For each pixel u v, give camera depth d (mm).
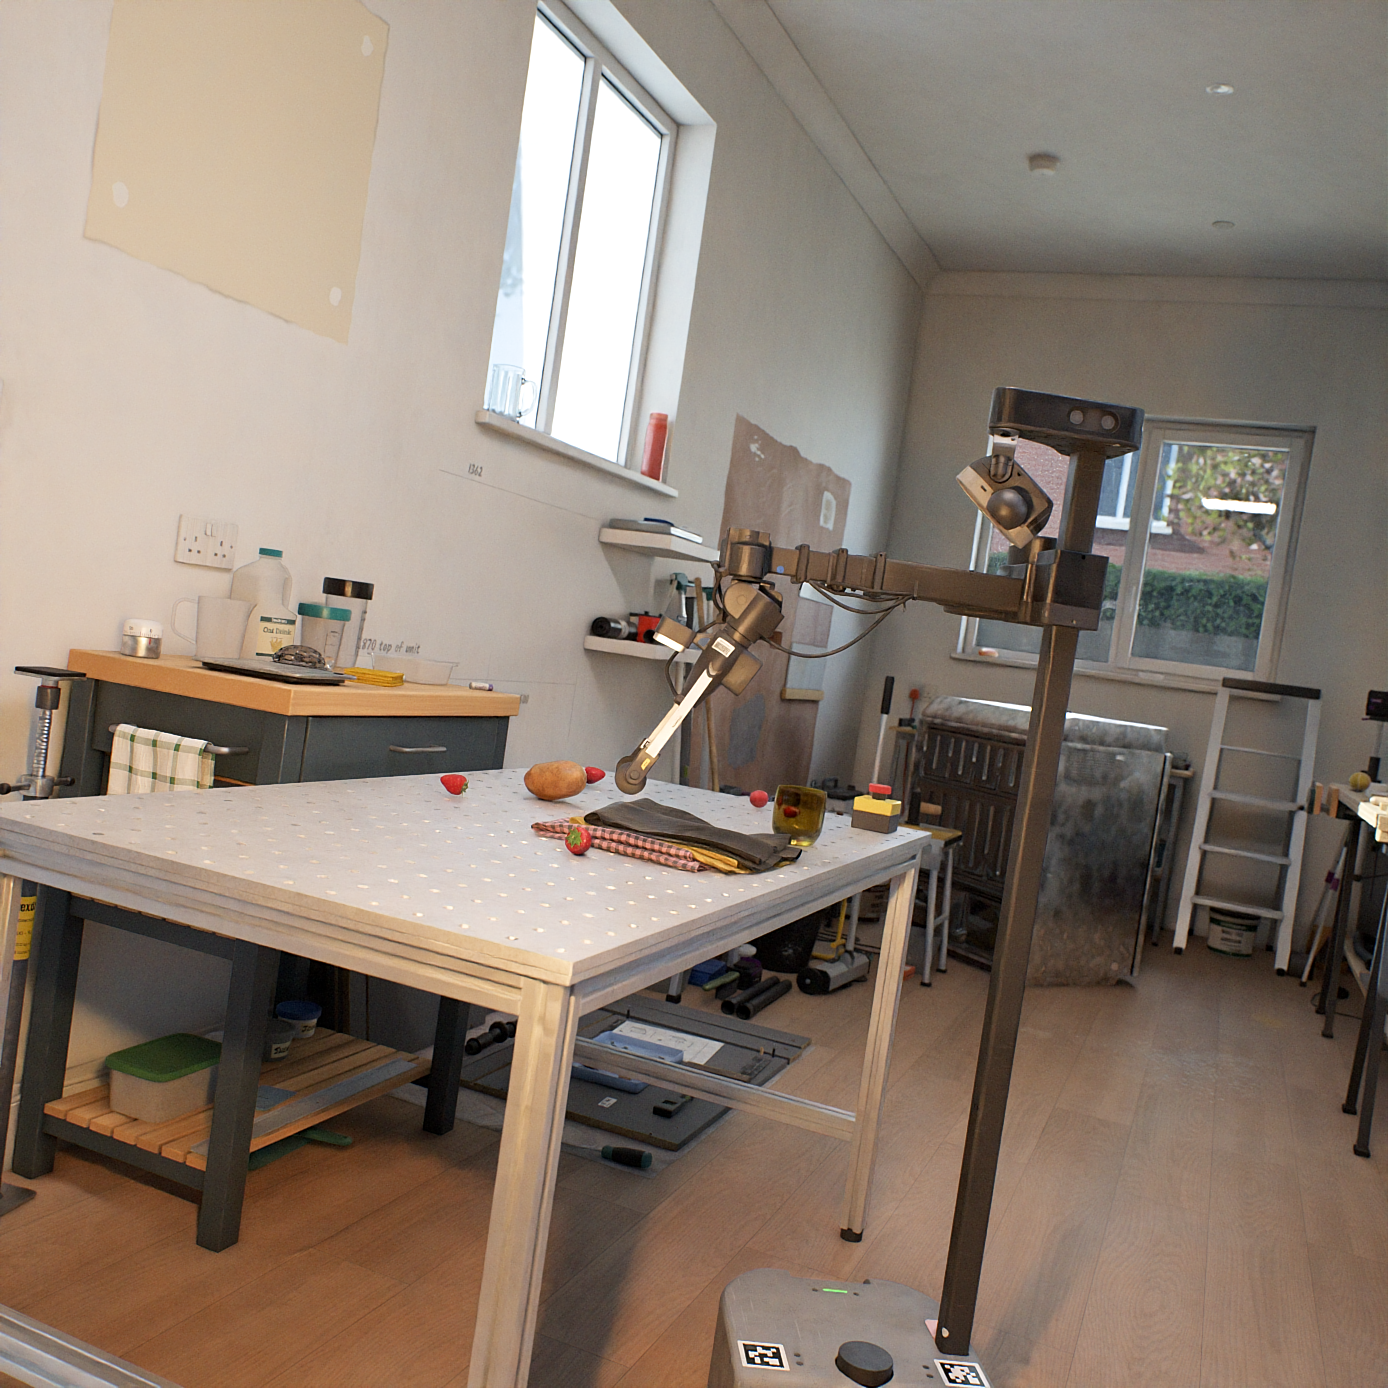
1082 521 1704
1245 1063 4066
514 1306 1155
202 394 2397
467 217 3067
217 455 2453
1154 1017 4499
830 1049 3594
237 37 2349
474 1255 2164
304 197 2563
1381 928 3555
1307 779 5775
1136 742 4832
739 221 4522
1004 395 1614
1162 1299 2361
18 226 2007
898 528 6893
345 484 2804
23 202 2008
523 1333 1180
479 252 3132
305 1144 2500
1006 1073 1734
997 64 4419
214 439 2440
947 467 6801
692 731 4808
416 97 2832
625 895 1444
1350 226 5389
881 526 6767
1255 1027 4563
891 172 5513
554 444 3518
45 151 2030
